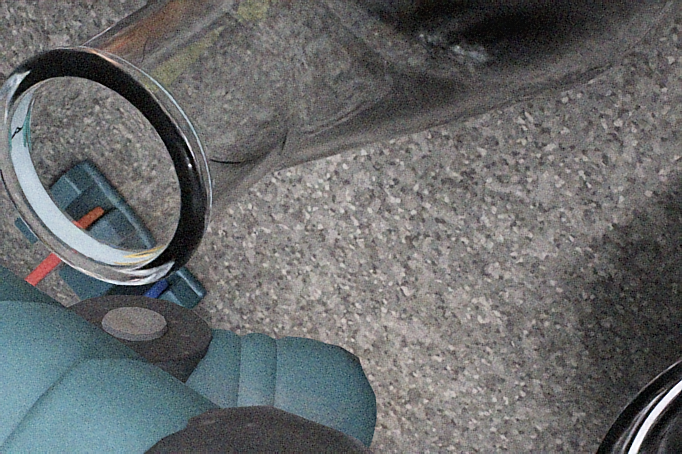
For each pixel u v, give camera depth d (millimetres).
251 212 433
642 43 346
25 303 68
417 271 414
